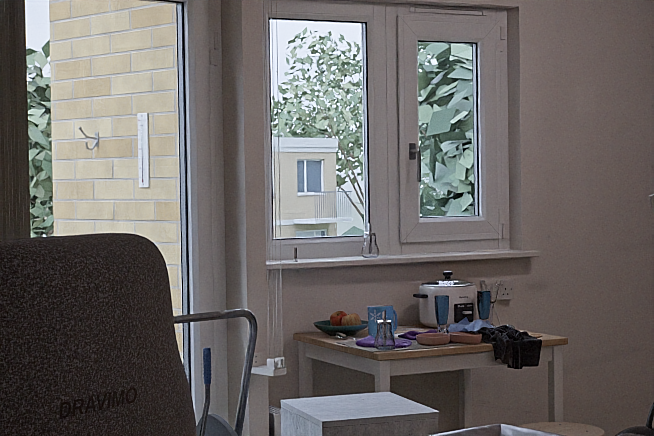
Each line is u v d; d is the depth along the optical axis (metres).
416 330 5.009
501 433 3.160
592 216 5.682
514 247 5.570
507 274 5.490
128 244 1.509
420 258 5.207
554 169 5.587
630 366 5.792
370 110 5.294
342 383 5.152
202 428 3.222
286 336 5.040
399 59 5.319
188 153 4.125
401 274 5.262
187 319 3.147
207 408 3.210
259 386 4.216
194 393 4.144
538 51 5.538
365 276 5.188
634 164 5.780
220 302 4.225
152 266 1.529
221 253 4.226
